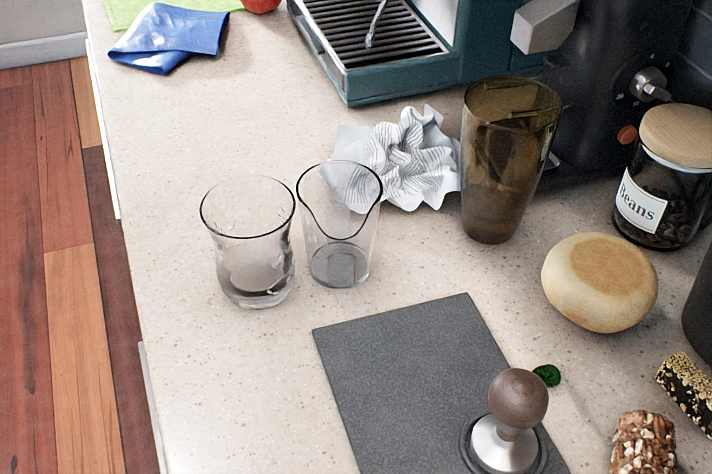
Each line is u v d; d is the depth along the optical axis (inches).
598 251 24.59
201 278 26.28
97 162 87.49
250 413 22.25
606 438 21.81
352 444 21.34
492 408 19.22
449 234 28.15
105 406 62.96
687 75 30.30
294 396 22.72
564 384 23.20
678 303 25.76
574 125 29.00
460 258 27.22
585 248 24.62
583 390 23.04
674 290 26.21
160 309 25.20
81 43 103.93
